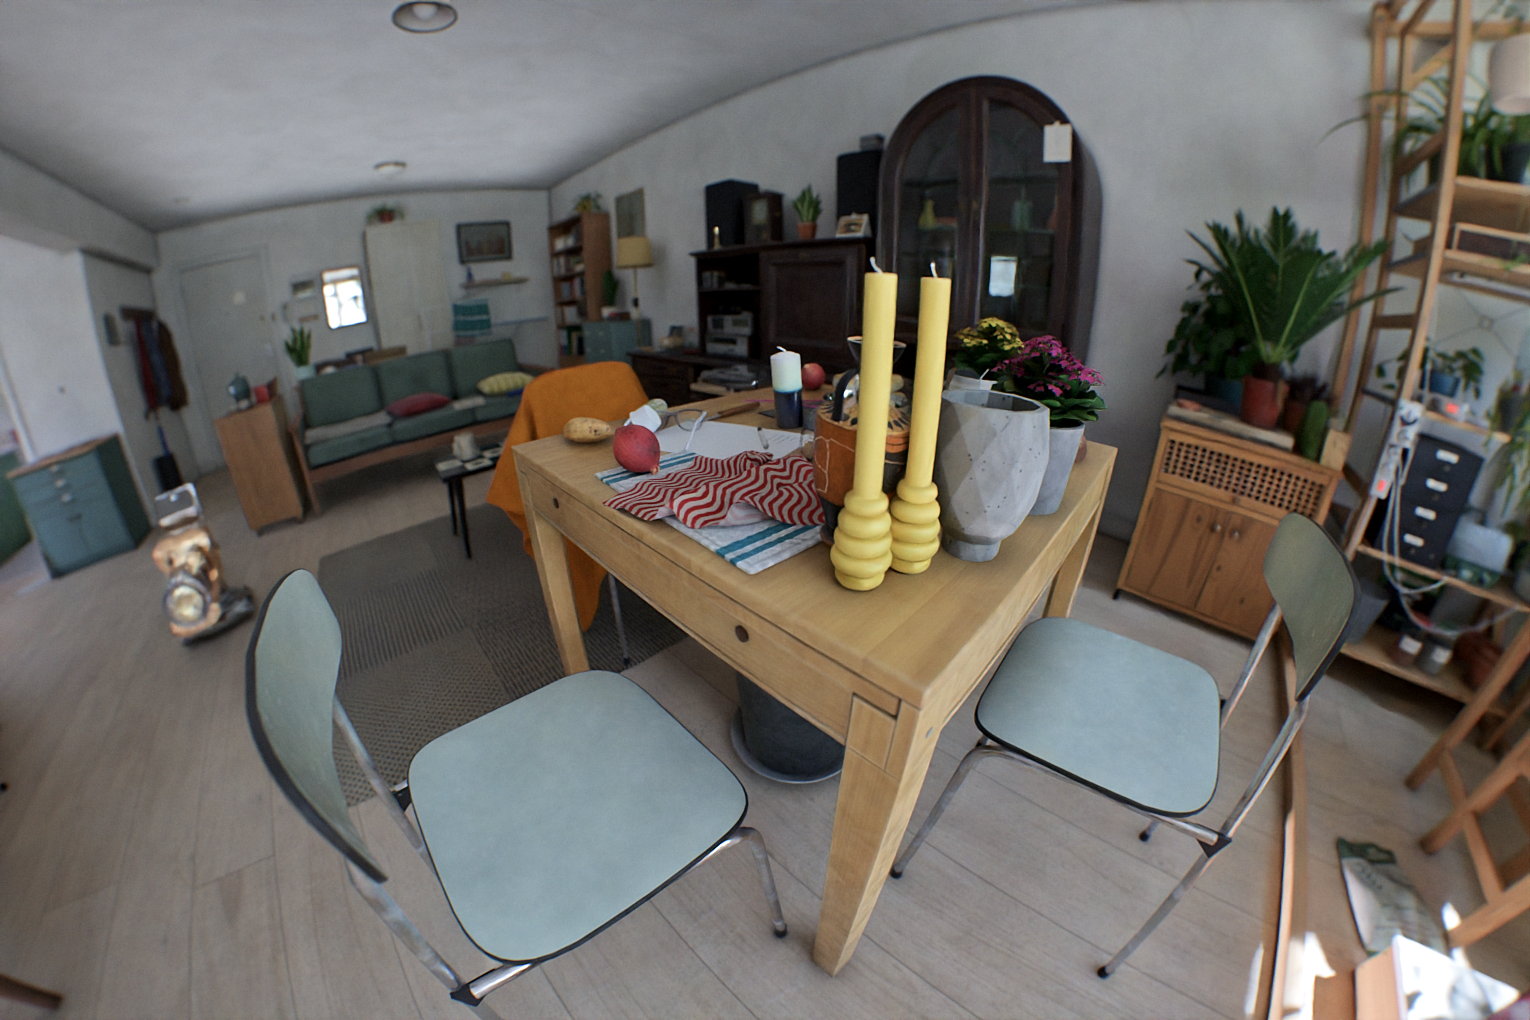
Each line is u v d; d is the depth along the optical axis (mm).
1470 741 638
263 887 648
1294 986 392
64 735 767
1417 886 432
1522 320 565
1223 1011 432
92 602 1447
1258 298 1005
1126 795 493
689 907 790
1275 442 1095
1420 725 767
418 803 500
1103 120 1510
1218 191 1296
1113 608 1586
